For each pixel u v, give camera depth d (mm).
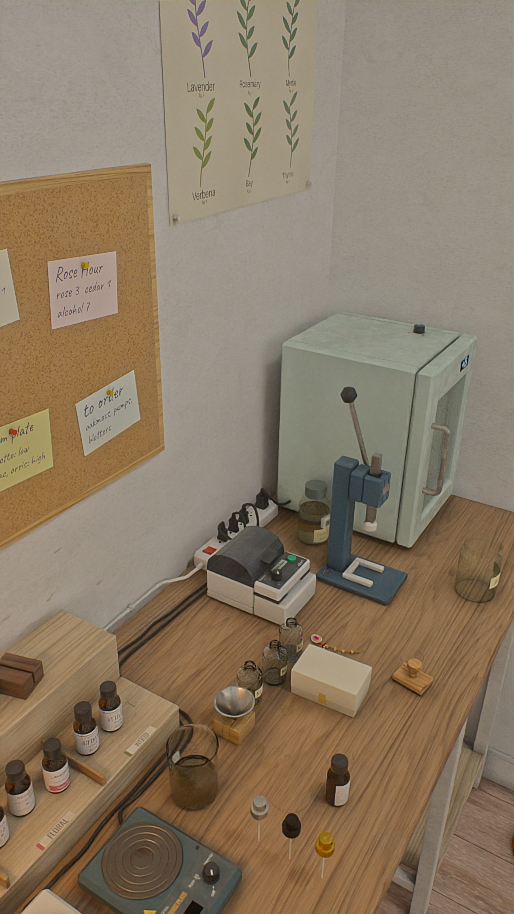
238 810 1031
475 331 1653
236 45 1248
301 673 1198
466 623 1391
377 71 1547
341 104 1614
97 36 991
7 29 872
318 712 1192
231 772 1087
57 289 1029
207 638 1345
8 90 895
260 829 1005
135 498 1340
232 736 1128
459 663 1296
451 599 1454
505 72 1422
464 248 1594
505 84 1430
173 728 1138
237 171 1345
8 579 1112
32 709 1020
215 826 1009
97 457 1198
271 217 1493
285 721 1174
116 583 1357
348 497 1420
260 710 1194
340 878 945
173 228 1234
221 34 1207
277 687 1239
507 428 1702
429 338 1586
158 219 1195
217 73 1225
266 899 920
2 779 1003
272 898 921
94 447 1184
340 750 1125
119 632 1356
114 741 1073
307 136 1529
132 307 1177
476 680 1259
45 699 1039
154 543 1433
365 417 1511
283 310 1638
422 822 1847
